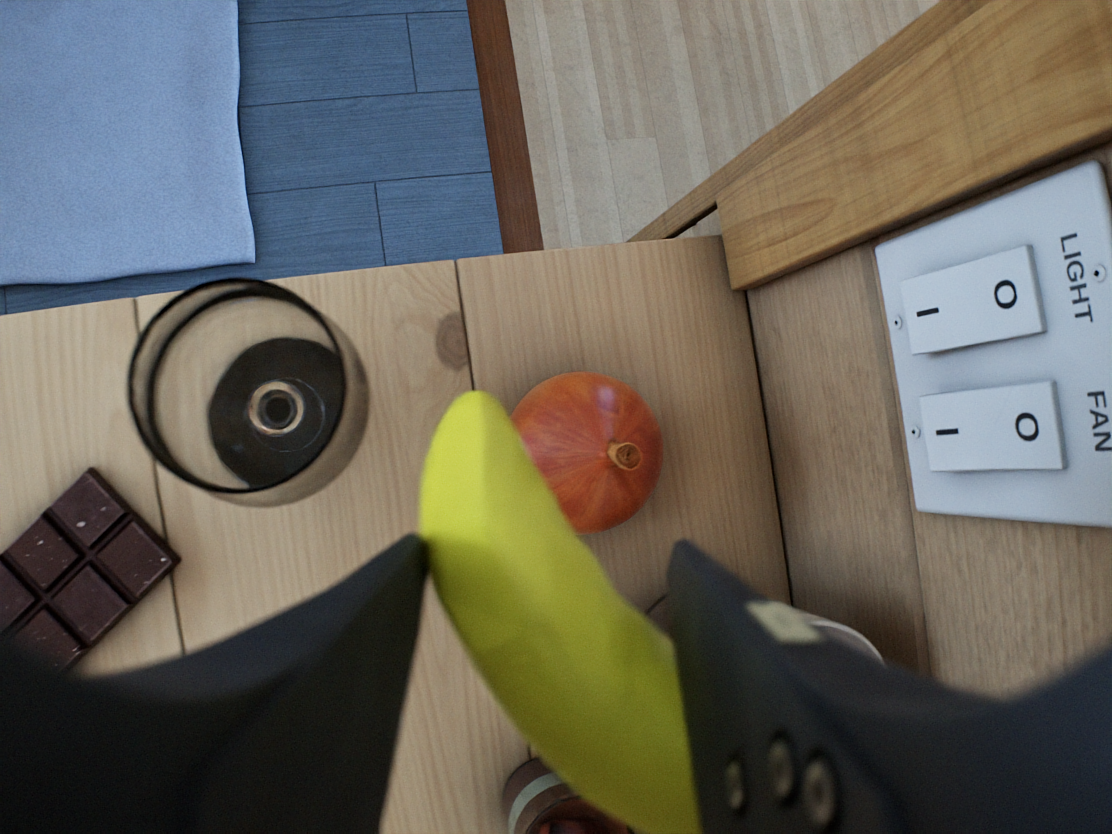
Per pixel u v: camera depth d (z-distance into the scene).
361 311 0.408
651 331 0.443
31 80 1.182
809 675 0.079
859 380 0.367
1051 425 0.249
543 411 0.370
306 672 0.082
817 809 0.070
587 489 0.365
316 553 0.396
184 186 1.230
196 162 1.234
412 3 1.345
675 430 0.442
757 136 1.483
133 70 1.220
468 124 1.354
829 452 0.400
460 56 1.358
